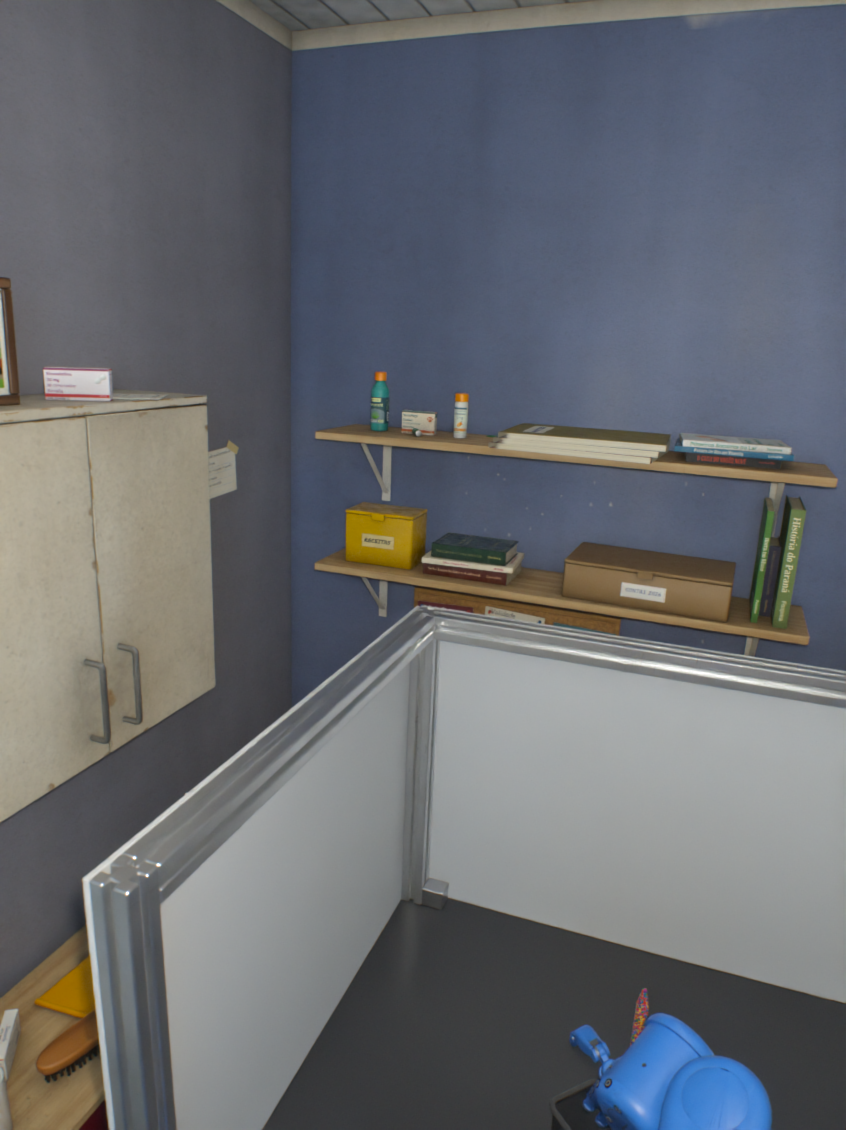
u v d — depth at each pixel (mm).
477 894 1453
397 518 1833
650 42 1569
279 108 1821
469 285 1814
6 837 1352
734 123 1550
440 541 1827
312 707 969
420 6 1654
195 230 1606
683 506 1759
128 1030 671
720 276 1624
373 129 1808
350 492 2047
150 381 1544
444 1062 1132
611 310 1717
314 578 2147
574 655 1237
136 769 1660
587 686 1285
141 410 1253
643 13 1557
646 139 1613
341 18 1734
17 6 1153
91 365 1396
